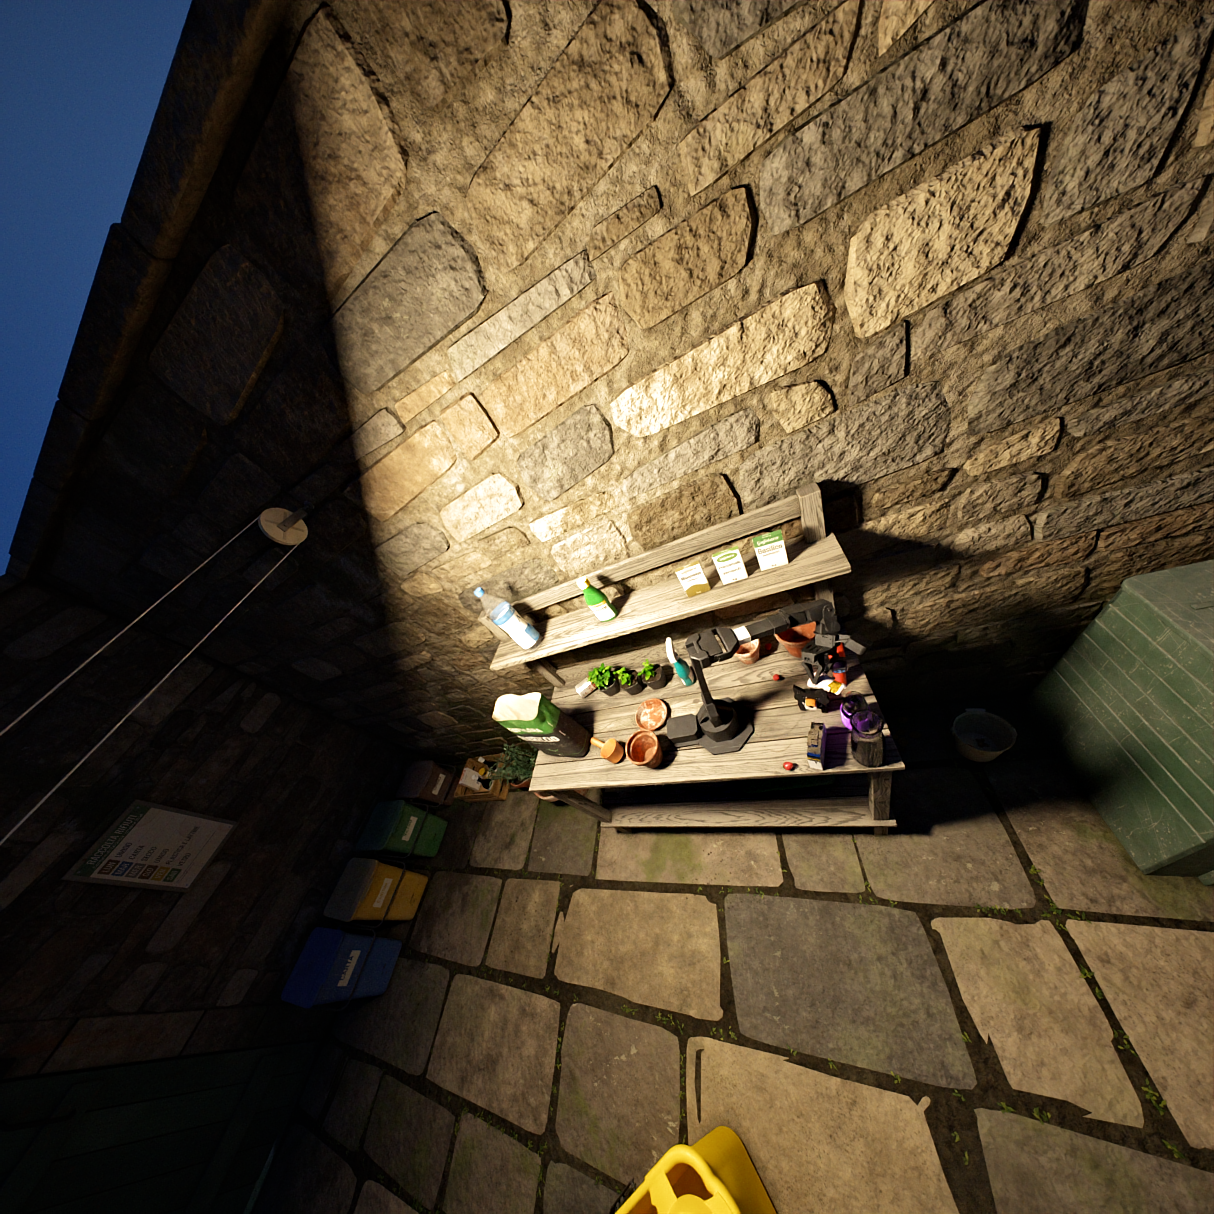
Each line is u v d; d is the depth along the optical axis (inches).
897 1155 40.91
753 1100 48.34
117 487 47.97
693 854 70.31
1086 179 21.73
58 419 39.83
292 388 35.85
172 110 22.65
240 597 63.74
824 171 22.46
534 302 28.68
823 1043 48.36
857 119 20.96
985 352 28.41
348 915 82.46
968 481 35.93
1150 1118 35.58
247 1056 74.49
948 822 55.44
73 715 66.52
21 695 62.59
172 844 72.36
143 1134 62.50
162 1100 64.87
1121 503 35.54
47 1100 56.29
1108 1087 37.47
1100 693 44.32
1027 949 45.01
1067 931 44.40
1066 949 43.66
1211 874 40.54
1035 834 50.41
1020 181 21.92
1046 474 34.66
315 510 47.65
